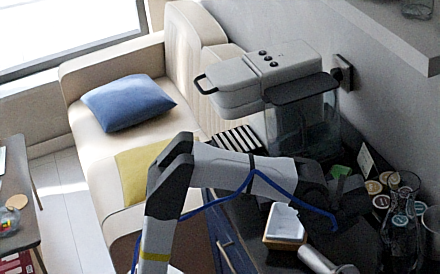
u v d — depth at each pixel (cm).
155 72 304.7
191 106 271.7
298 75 152.4
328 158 156.5
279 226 138.0
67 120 332.5
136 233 191.7
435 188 139.9
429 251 126.2
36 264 240.3
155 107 268.3
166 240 106.5
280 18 202.7
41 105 321.6
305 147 148.3
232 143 165.6
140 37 305.8
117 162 237.6
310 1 176.6
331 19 167.3
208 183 100.1
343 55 166.9
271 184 99.4
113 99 267.9
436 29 101.8
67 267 261.5
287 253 134.1
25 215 226.0
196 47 250.5
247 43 243.5
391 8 110.2
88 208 293.9
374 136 163.1
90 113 281.5
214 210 170.7
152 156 230.2
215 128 244.0
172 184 97.2
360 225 138.8
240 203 149.4
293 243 131.3
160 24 327.7
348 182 106.9
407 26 103.5
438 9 108.5
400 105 145.3
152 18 324.0
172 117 273.6
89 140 262.9
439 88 127.2
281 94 146.1
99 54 296.6
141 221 194.4
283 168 102.3
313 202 102.9
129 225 193.5
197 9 275.2
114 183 236.5
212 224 177.3
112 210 223.2
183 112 276.2
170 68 295.5
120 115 261.6
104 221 198.9
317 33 178.7
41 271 236.8
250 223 143.2
